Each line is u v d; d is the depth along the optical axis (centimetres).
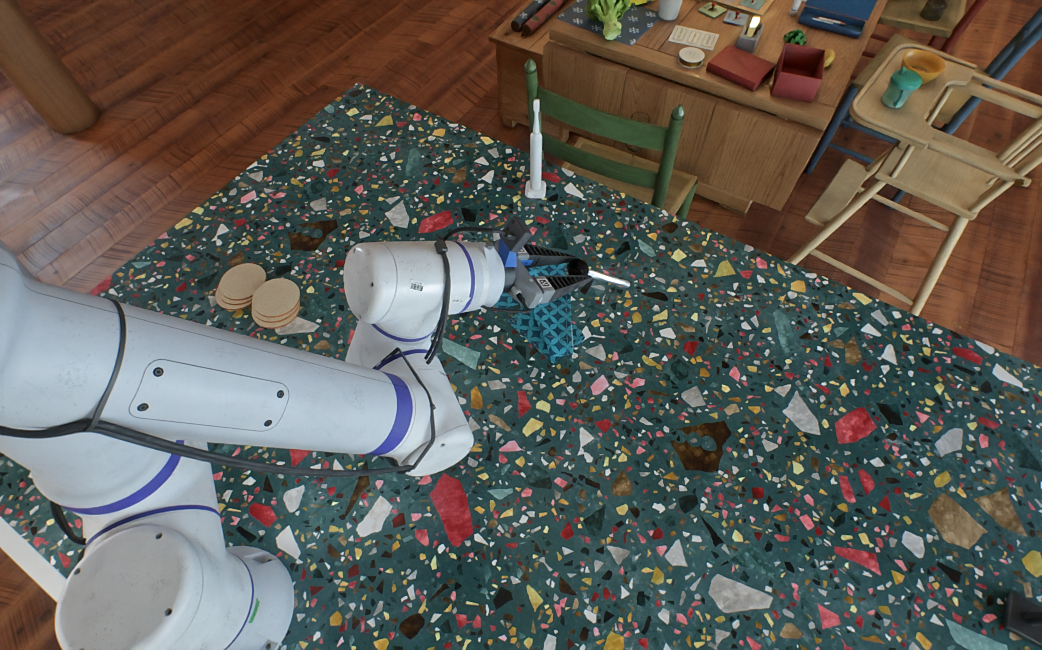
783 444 103.7
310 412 51.5
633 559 93.2
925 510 97.1
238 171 261.2
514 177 142.1
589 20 189.9
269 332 117.6
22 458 57.3
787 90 164.8
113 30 325.6
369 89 162.0
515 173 142.9
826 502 98.0
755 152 176.8
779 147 171.2
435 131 151.9
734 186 190.5
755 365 112.6
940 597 89.8
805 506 97.6
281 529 96.1
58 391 35.4
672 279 124.4
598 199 137.8
